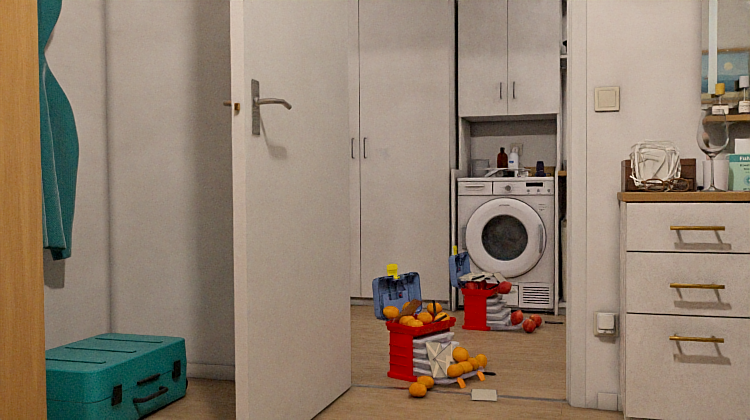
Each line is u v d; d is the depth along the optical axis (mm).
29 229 1846
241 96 1919
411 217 4610
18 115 1809
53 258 2649
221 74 2878
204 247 2929
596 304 2485
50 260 2730
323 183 2481
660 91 2401
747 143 2248
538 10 4524
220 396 2679
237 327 1946
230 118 2874
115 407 2273
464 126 4829
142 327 3029
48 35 2594
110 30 3024
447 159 4528
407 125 4597
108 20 3025
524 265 4359
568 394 2580
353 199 4722
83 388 2183
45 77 2612
